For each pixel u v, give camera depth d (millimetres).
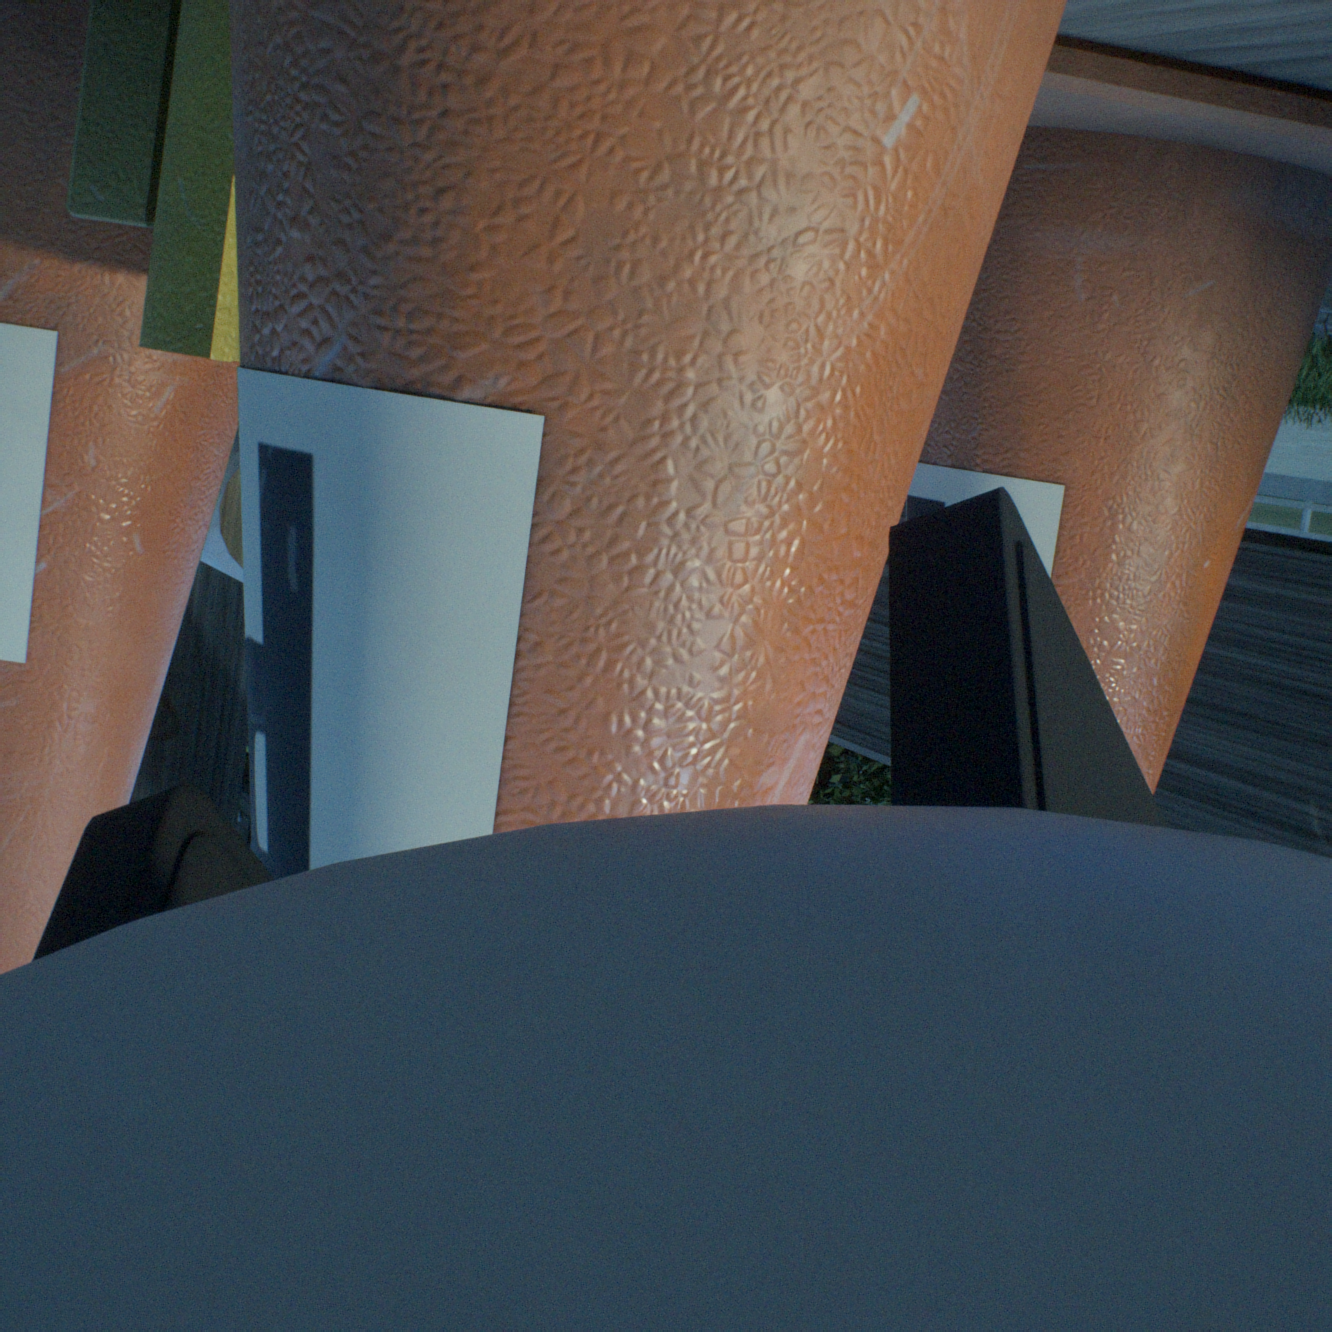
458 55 267
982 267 592
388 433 280
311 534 290
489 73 265
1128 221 571
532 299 271
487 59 265
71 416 572
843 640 307
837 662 307
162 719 1812
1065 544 593
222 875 88
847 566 300
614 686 284
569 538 278
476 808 287
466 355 274
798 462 285
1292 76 522
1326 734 817
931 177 283
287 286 288
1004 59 289
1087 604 596
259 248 295
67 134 553
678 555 281
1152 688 609
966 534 75
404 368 278
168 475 591
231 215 430
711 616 286
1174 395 583
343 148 277
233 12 303
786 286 275
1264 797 844
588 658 282
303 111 281
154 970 50
